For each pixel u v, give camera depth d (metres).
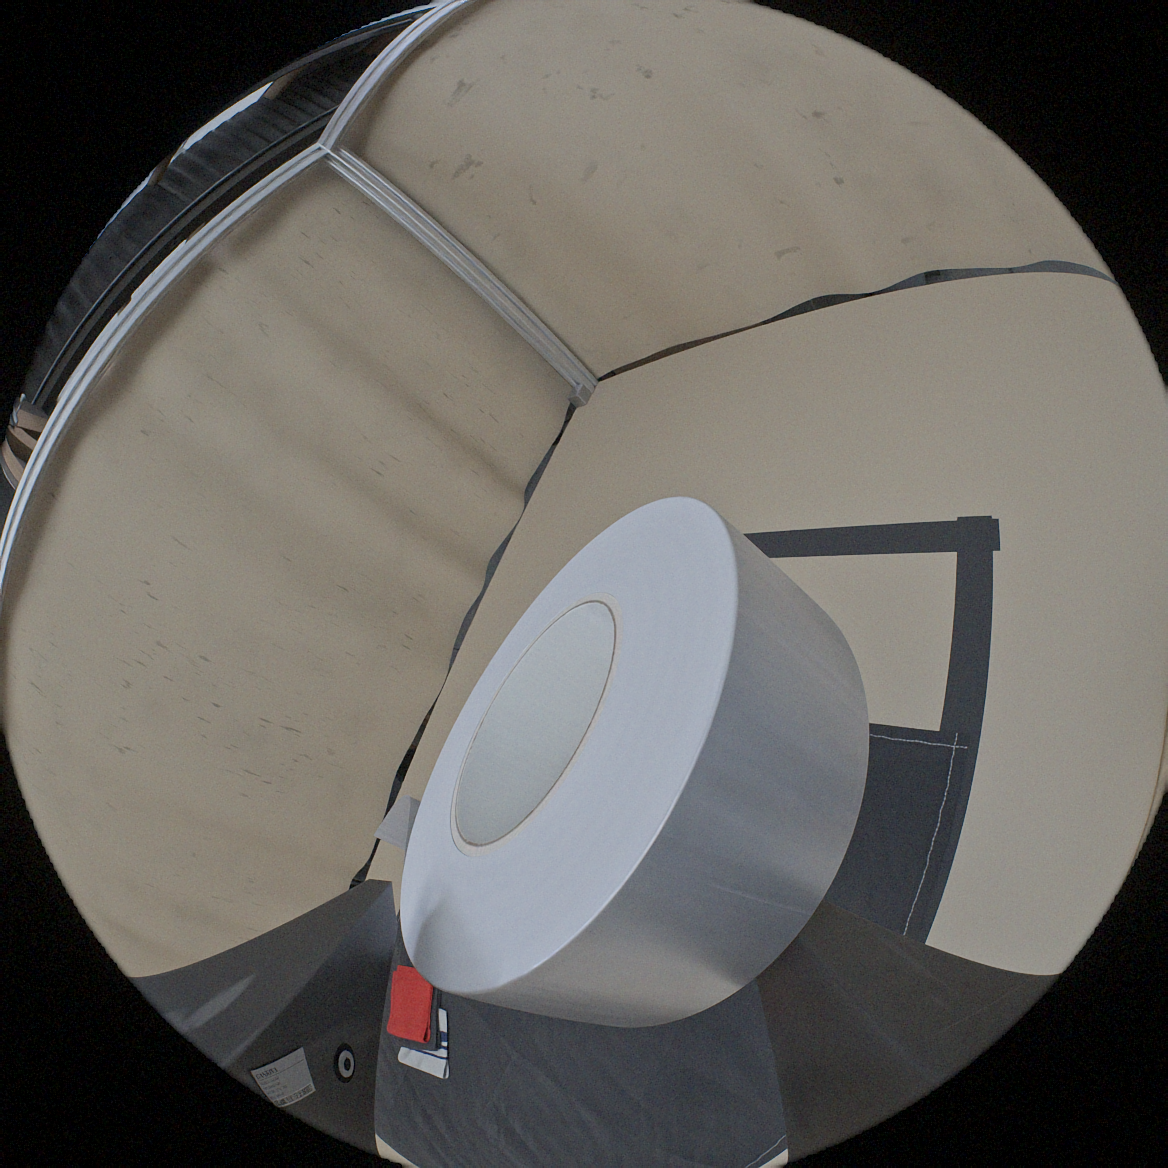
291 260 0.507
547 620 0.131
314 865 0.555
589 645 0.128
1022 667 0.238
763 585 0.072
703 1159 0.161
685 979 0.055
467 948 0.063
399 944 0.468
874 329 0.462
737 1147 0.160
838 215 0.421
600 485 0.662
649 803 0.054
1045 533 0.258
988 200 0.293
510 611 0.653
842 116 0.309
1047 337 0.297
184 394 0.431
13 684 0.253
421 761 0.621
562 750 0.136
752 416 0.529
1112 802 0.151
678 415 0.625
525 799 0.123
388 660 0.620
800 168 0.386
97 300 0.662
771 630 0.066
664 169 0.457
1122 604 0.195
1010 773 0.216
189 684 0.454
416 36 0.265
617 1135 0.212
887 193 0.376
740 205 0.476
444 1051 0.341
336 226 0.534
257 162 0.929
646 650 0.077
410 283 0.628
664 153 0.438
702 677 0.060
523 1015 0.330
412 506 0.668
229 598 0.483
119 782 0.372
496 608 0.681
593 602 0.110
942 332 0.393
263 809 0.497
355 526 0.605
